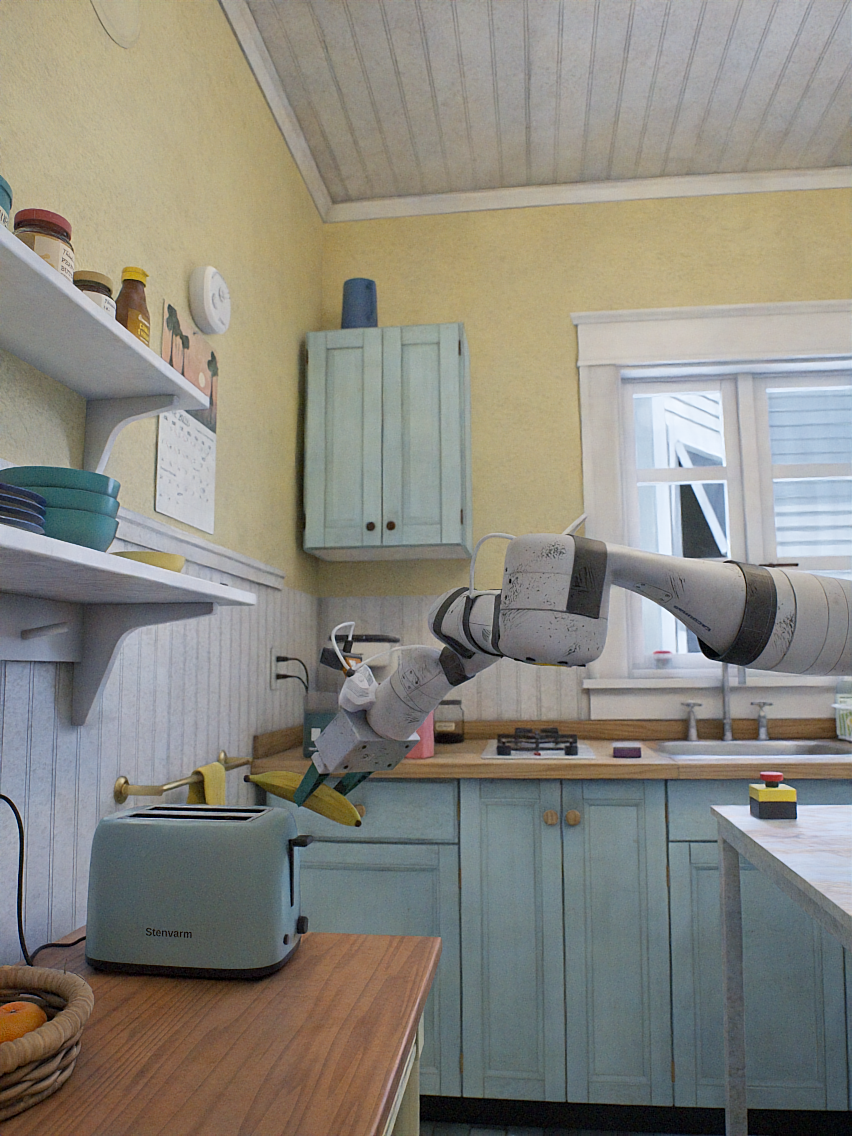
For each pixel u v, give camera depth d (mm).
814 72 2162
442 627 932
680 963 1849
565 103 2305
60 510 927
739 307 2578
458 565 2640
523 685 2567
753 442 2629
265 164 2211
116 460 1378
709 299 2638
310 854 1990
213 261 1827
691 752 2348
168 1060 767
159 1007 892
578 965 1877
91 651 1231
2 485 740
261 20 1986
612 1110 1895
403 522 2381
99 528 964
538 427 2661
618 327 2644
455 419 2390
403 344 2444
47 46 1174
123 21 1391
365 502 2395
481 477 2666
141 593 1072
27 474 925
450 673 977
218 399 1846
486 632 775
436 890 1942
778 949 1831
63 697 1203
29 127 1132
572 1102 1909
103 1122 655
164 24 1575
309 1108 682
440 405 2402
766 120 2368
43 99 1166
